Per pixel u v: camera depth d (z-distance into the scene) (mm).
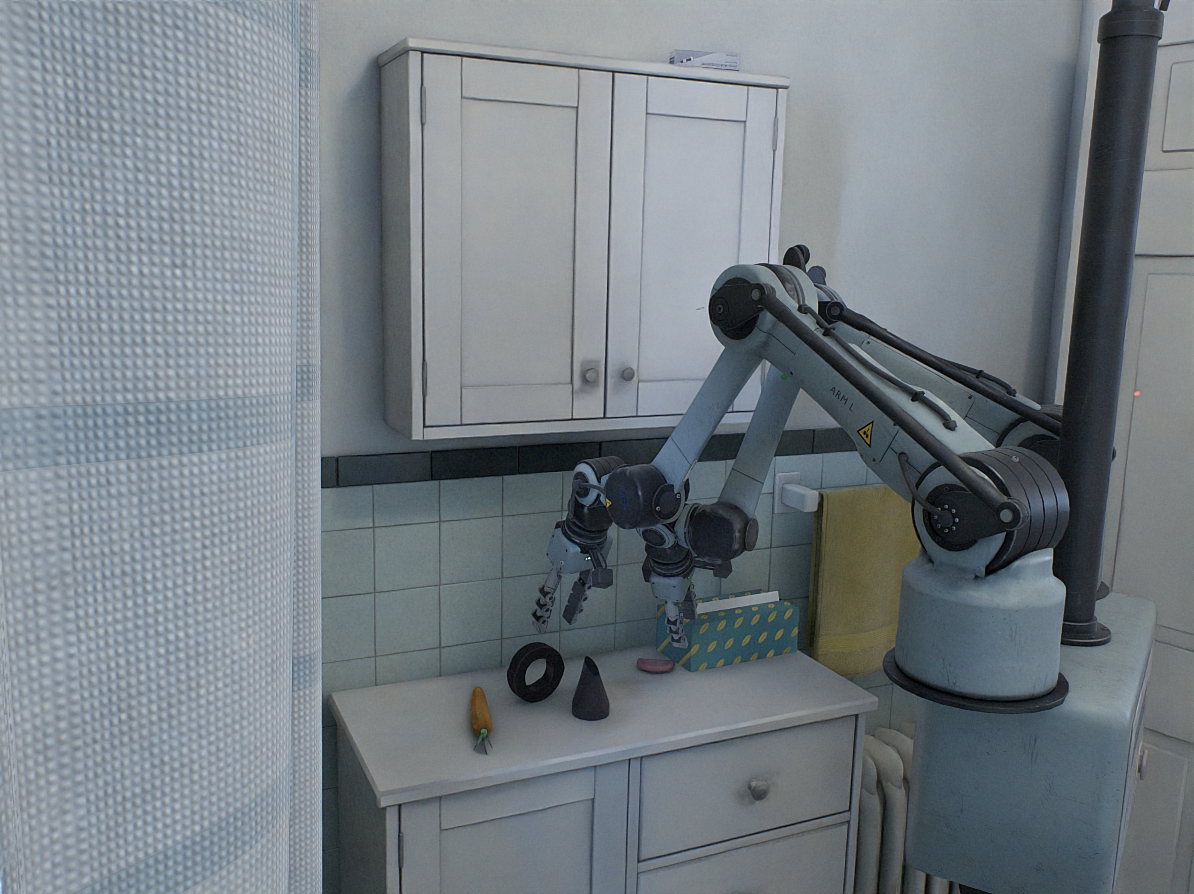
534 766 1478
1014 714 994
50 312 189
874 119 1980
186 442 212
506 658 1845
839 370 1028
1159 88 1760
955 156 2075
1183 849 1849
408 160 1469
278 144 234
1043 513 956
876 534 2034
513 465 1784
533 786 1498
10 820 181
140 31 200
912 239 2065
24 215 184
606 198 1597
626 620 1934
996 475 942
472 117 1497
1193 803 1828
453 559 1771
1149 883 1896
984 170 2111
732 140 1677
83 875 197
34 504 187
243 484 226
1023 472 961
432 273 1505
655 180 1633
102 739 199
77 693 195
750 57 1849
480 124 1504
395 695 1690
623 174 1602
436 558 1759
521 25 1670
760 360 1243
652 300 1666
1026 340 2237
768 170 1707
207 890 222
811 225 1962
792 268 1206
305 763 332
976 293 2157
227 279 219
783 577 2068
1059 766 980
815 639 2019
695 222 1674
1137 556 1858
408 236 1490
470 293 1540
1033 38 2106
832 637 2038
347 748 1636
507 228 1547
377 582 1723
